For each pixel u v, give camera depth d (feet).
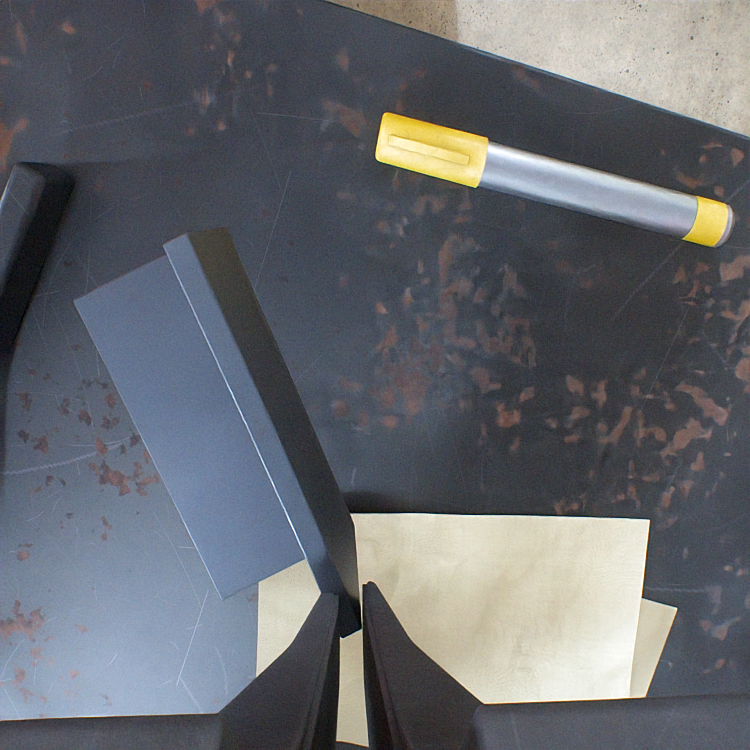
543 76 0.814
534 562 0.948
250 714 0.268
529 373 0.896
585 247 0.858
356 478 0.934
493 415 0.910
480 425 0.914
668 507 0.937
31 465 0.935
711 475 0.925
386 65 0.813
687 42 3.365
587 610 0.965
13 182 0.766
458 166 0.784
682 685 1.000
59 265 0.873
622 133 0.827
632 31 3.358
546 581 0.954
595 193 0.792
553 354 0.890
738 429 0.910
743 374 0.893
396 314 0.881
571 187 0.791
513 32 3.367
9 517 0.954
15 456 0.933
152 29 0.808
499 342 0.888
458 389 0.903
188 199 0.852
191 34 0.808
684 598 0.968
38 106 0.829
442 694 0.285
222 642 0.994
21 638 0.997
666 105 3.434
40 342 0.896
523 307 0.877
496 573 0.951
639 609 0.964
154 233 0.862
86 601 0.982
